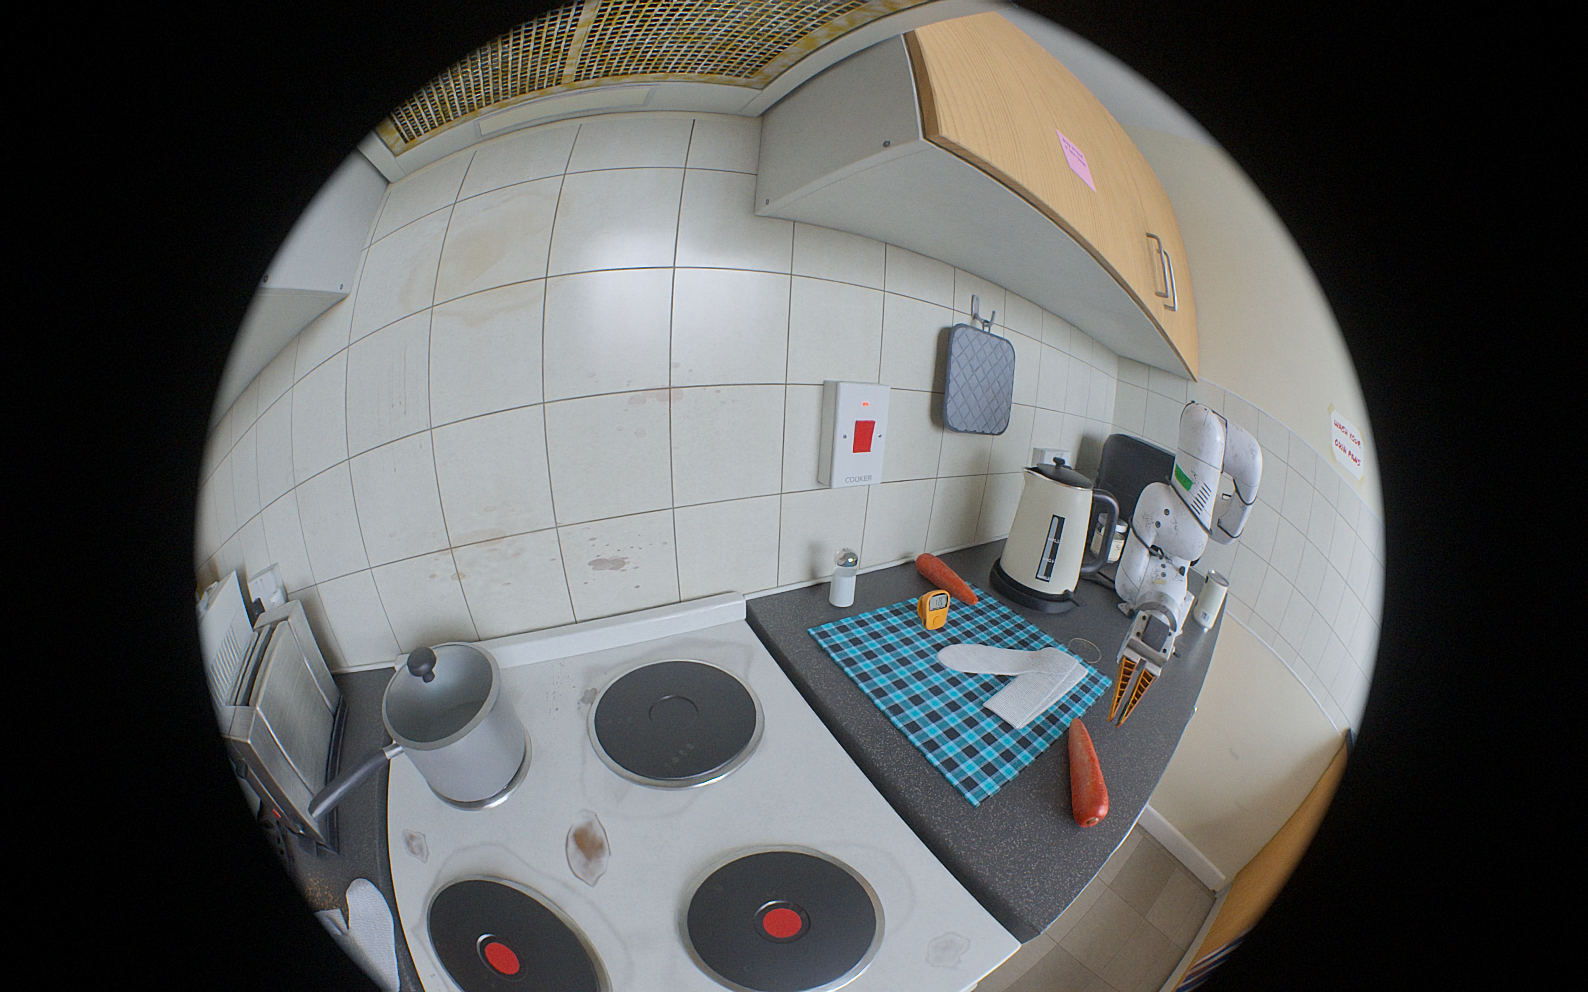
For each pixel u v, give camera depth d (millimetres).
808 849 305
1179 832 697
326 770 154
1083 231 251
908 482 710
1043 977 471
